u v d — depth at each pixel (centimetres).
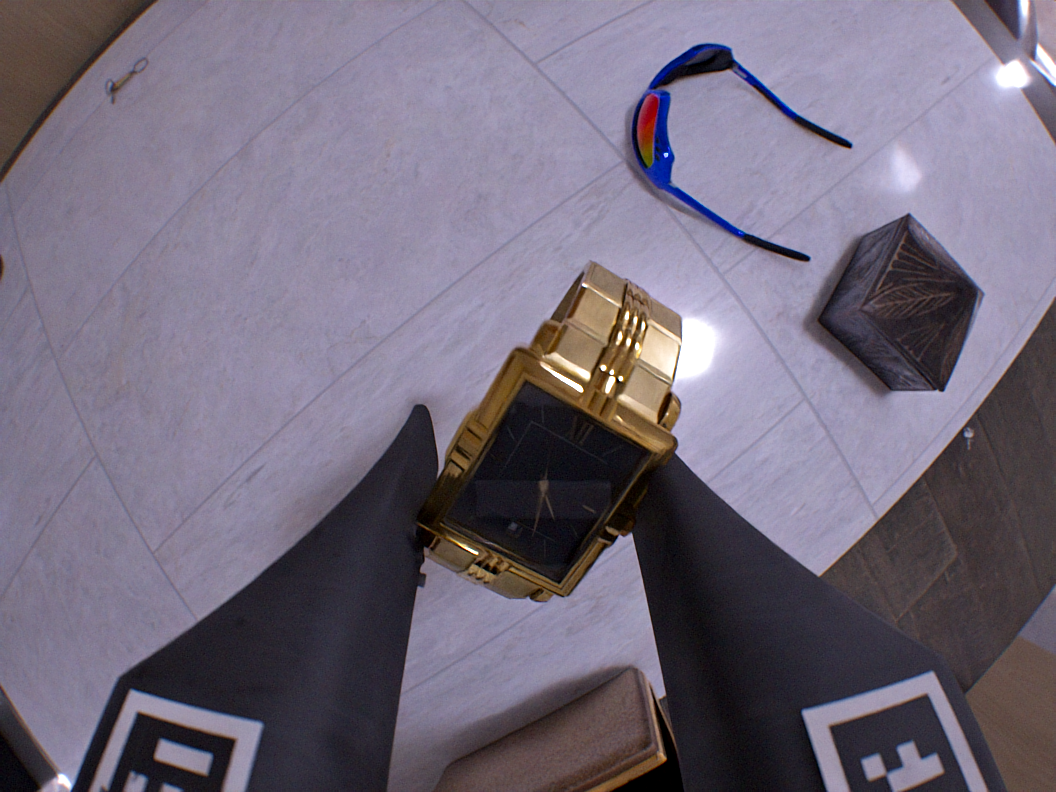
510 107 32.0
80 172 33.1
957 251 31.1
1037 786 40.2
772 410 31.7
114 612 33.3
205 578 32.9
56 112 33.2
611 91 31.8
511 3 31.9
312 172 32.4
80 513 33.3
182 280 32.8
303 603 5.1
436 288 32.2
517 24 31.9
